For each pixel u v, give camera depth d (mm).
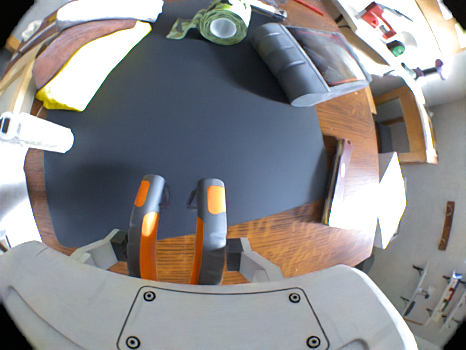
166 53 136
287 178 167
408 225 892
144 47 128
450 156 451
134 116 130
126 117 128
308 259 180
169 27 135
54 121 98
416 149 512
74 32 55
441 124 500
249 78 159
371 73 565
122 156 127
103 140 121
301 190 172
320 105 188
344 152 176
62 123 103
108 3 59
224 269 154
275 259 168
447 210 465
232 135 153
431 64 225
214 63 149
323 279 51
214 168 149
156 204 93
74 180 111
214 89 149
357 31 208
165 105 138
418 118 452
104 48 94
